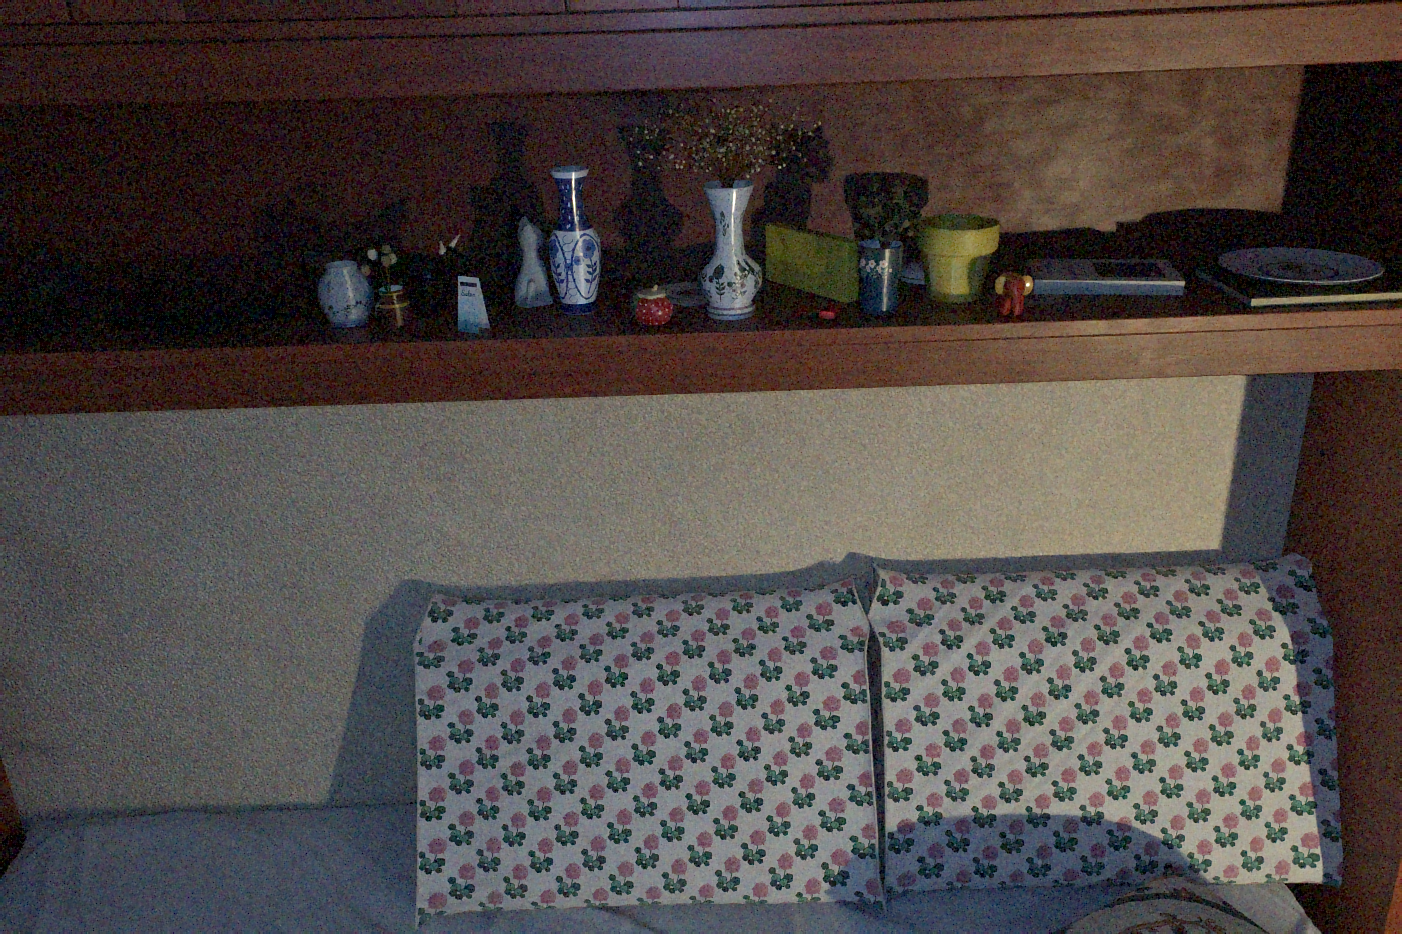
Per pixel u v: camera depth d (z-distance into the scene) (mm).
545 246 1662
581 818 1719
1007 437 1799
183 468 1796
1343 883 1739
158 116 1588
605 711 1731
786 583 1890
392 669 1939
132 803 2031
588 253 1476
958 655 1741
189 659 1924
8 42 1267
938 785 1743
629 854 1718
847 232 1662
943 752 1741
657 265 1675
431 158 1614
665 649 1753
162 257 1660
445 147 1608
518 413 1771
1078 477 1826
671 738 1724
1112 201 1652
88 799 2026
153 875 1873
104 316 1563
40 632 1900
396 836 1934
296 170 1617
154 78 1269
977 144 1619
